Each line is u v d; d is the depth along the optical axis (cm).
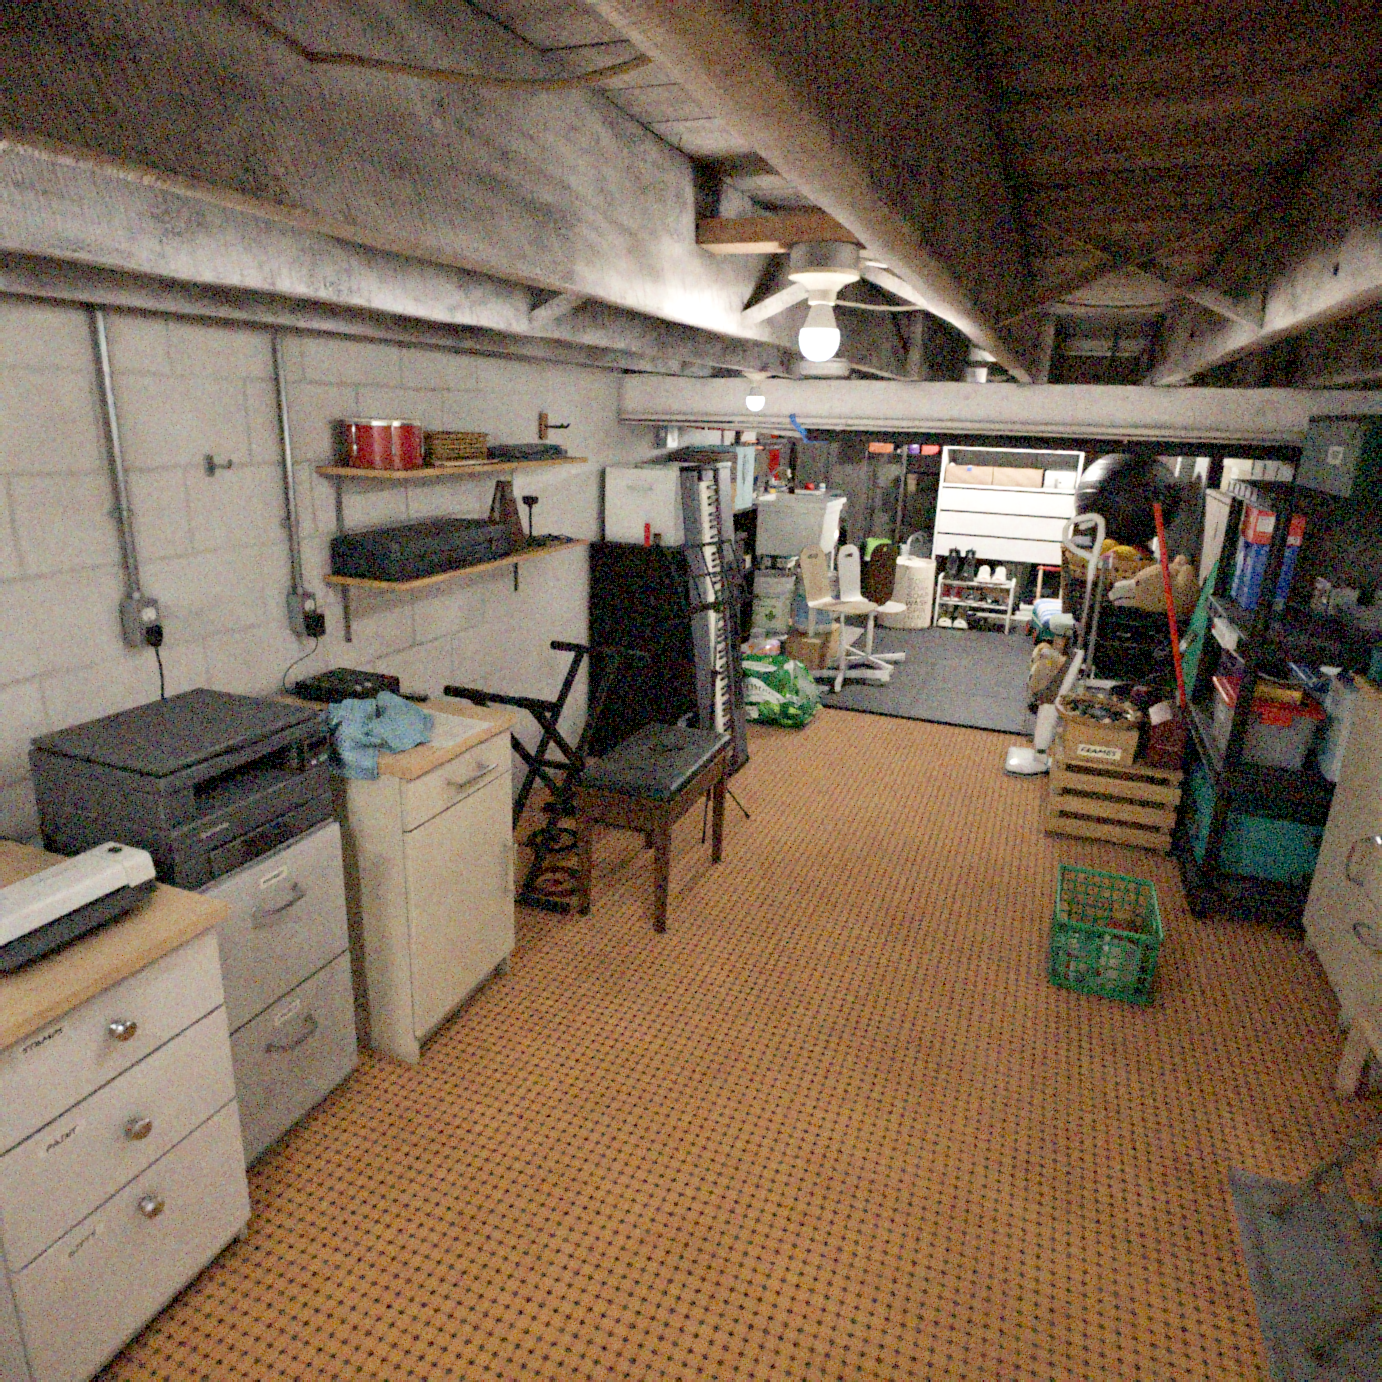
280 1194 192.0
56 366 186.4
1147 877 339.1
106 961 143.2
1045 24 92.0
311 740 197.6
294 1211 188.1
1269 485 315.6
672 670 410.7
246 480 233.7
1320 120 117.9
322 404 254.0
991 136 119.9
